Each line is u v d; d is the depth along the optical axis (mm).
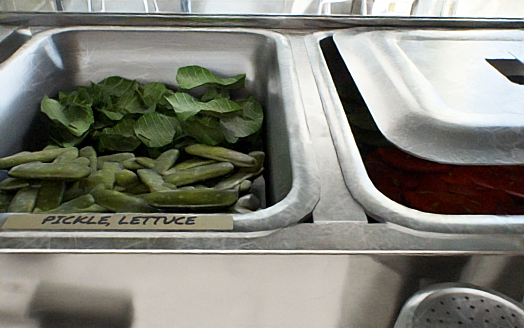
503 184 323
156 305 224
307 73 382
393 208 228
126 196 308
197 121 409
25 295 219
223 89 478
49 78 448
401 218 222
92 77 489
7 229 211
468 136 278
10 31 457
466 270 213
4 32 454
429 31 452
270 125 381
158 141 398
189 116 382
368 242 210
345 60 397
